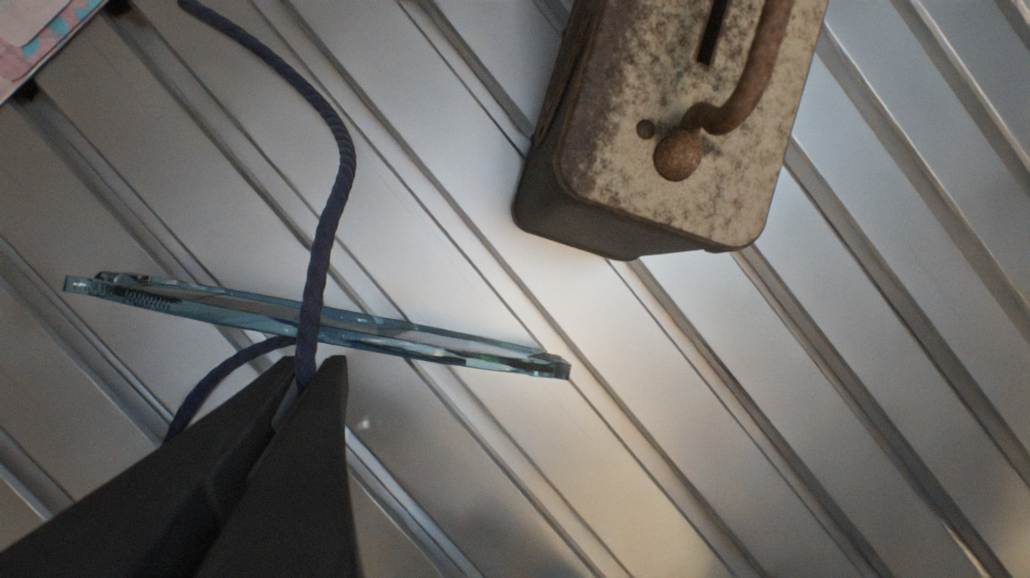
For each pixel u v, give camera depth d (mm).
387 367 176
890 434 209
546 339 196
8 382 160
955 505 208
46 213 161
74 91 162
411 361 179
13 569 59
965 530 214
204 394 165
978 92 209
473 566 193
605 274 187
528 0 182
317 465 79
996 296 220
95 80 163
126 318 165
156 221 177
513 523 183
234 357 165
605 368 187
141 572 62
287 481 75
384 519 177
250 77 170
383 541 177
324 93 173
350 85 184
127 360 165
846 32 200
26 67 158
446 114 178
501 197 181
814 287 198
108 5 174
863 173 201
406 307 177
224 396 169
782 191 196
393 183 176
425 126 177
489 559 182
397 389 177
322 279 115
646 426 189
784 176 196
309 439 86
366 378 175
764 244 195
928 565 206
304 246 172
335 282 174
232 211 169
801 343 199
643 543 190
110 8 174
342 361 117
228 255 169
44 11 157
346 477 78
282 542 64
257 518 68
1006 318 210
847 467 201
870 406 206
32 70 159
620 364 188
